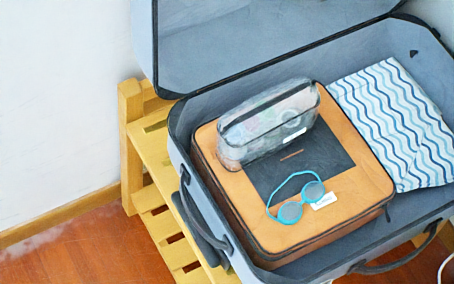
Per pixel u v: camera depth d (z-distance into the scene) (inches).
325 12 61.10
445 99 61.88
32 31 51.61
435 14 64.37
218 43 59.09
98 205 77.00
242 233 53.28
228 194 53.37
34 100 58.19
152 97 60.88
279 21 60.48
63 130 63.63
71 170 69.73
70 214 75.60
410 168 58.07
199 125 56.25
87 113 63.31
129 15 55.40
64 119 62.36
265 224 52.10
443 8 63.04
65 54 55.47
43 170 67.30
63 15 51.84
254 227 51.99
